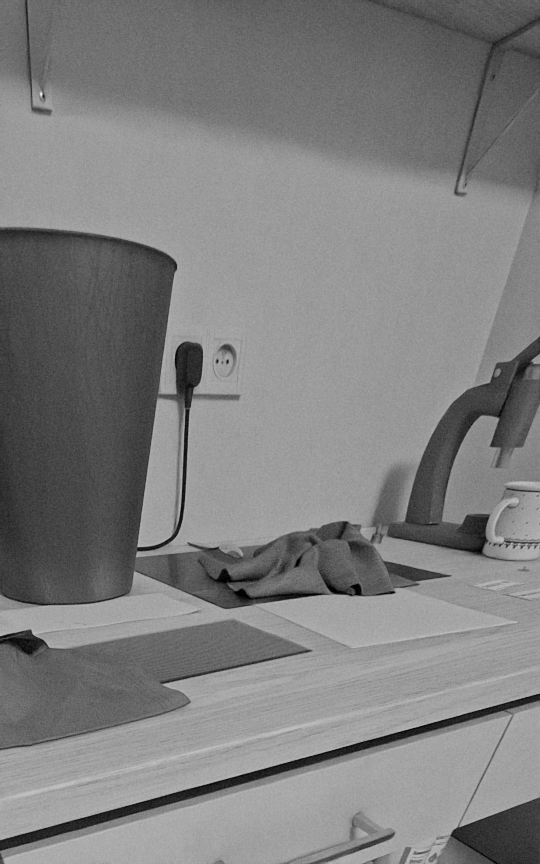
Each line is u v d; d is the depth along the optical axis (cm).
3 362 48.8
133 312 49.9
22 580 62.5
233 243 75.6
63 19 58.4
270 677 45.2
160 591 68.9
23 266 44.7
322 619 58.4
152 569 78.9
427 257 87.6
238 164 71.2
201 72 65.1
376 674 45.6
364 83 72.1
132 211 69.3
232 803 42.8
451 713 44.9
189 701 40.1
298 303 83.3
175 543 96.2
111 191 67.5
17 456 53.6
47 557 59.8
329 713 39.5
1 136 61.1
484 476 106.3
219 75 65.8
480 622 57.1
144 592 68.6
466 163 81.9
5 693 39.9
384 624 56.8
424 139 78.4
